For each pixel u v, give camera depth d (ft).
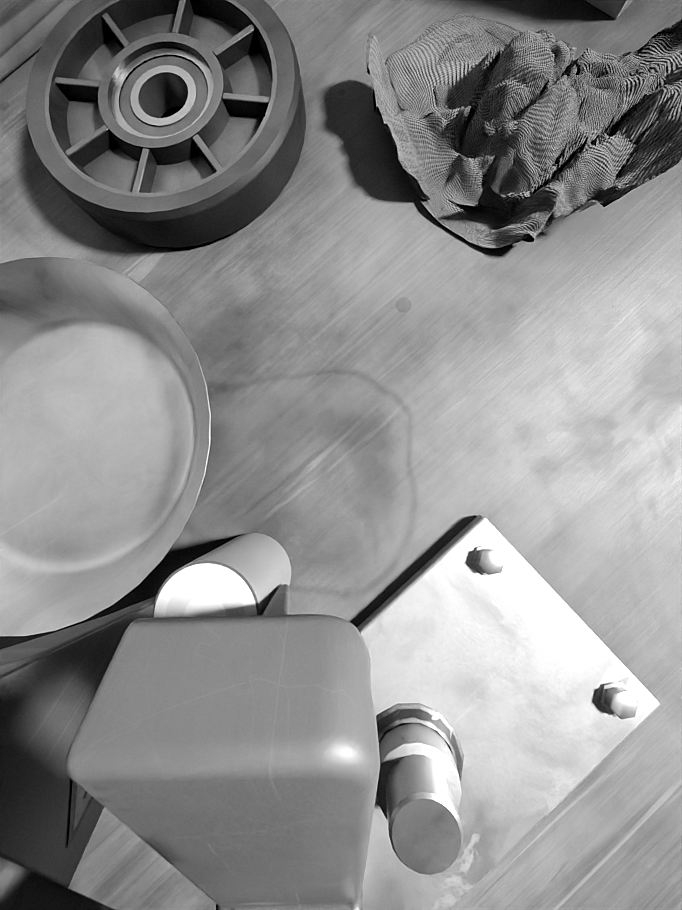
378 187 0.562
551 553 0.487
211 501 0.522
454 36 0.581
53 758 0.236
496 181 0.520
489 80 0.527
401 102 0.574
